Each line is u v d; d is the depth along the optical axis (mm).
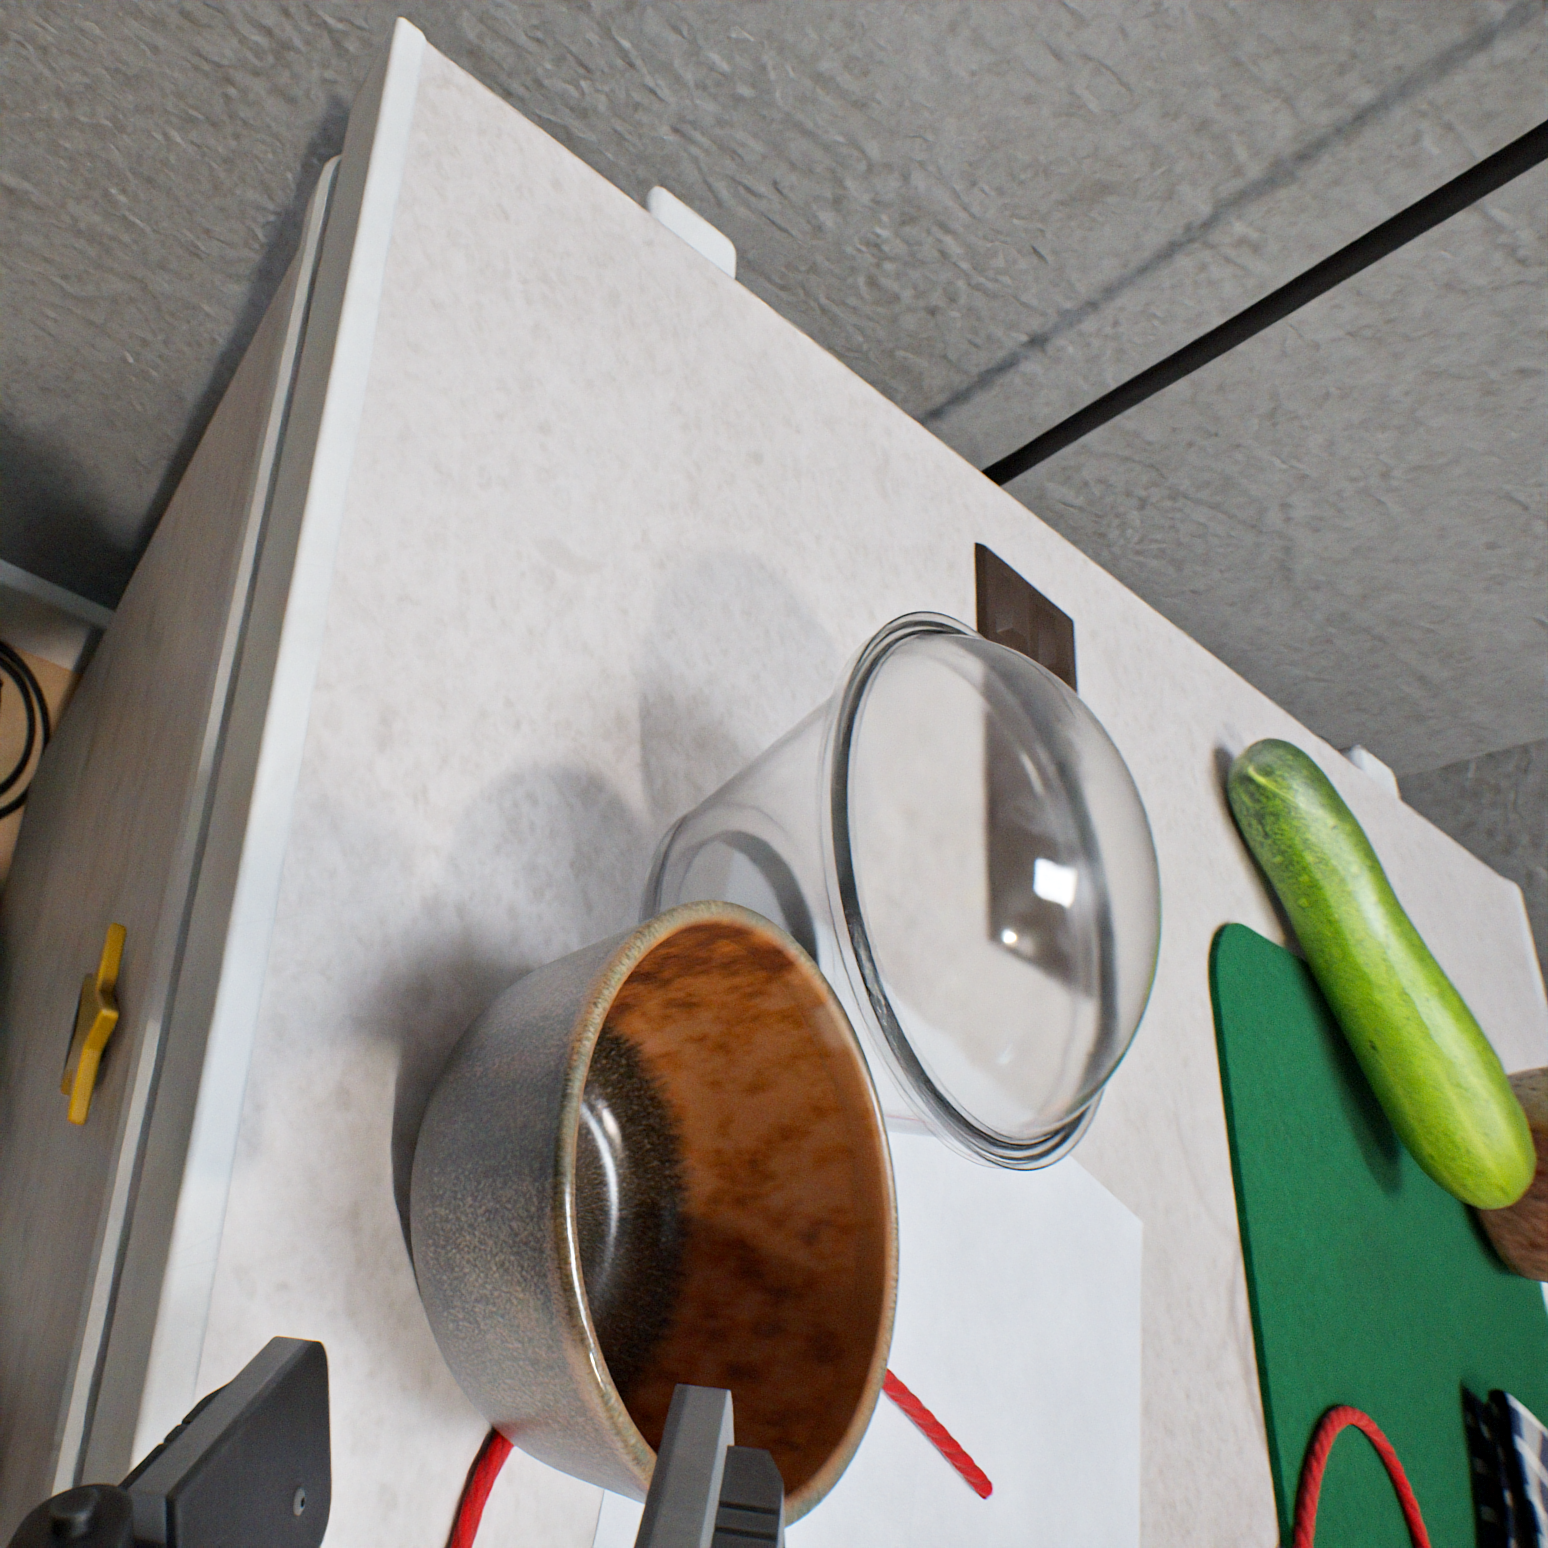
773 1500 123
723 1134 257
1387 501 568
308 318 359
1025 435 569
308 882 257
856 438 419
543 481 327
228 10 449
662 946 228
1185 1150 422
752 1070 247
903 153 454
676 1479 120
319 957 254
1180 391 531
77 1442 249
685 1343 248
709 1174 261
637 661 330
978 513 453
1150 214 459
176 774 356
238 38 458
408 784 278
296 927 253
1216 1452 386
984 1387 333
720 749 339
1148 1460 366
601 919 299
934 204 471
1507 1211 509
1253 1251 423
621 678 325
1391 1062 470
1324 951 484
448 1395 245
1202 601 653
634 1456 177
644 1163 272
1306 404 526
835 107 443
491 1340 202
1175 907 461
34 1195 390
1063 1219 372
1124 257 477
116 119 498
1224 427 545
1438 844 632
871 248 493
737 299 400
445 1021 267
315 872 258
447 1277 214
